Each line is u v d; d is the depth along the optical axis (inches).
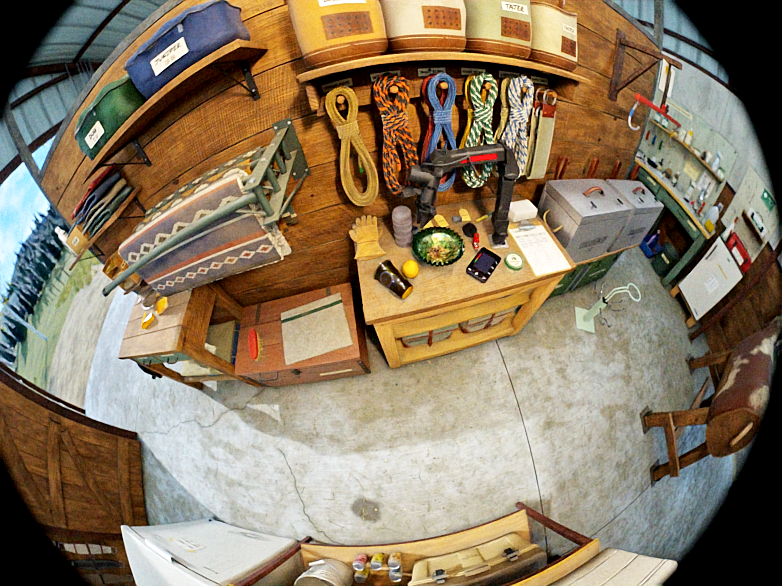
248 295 58.77
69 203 18.72
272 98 24.17
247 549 23.64
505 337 57.70
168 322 37.05
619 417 34.20
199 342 40.80
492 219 34.04
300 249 49.19
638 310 48.43
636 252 60.80
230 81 20.12
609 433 33.18
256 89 22.26
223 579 10.97
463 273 34.86
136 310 42.31
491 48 14.45
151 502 34.19
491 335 54.95
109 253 33.99
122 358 34.62
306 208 41.24
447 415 49.68
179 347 33.82
